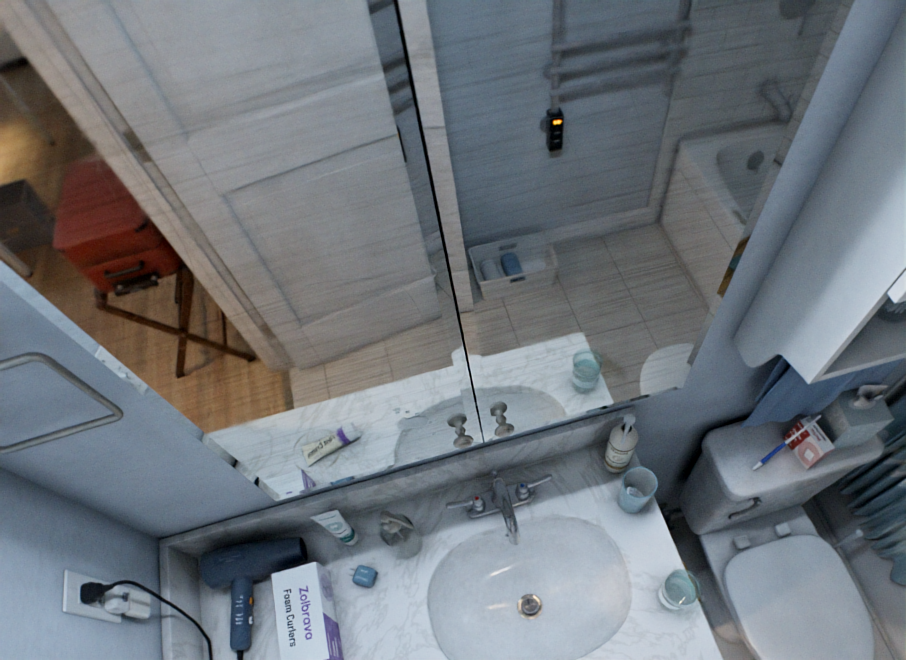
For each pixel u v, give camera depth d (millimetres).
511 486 1097
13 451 601
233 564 989
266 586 1054
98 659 765
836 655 1343
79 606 752
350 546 1078
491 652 1130
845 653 1344
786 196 652
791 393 1088
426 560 1060
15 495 696
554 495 1101
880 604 1778
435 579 1089
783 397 1055
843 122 569
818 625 1373
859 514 1695
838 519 1873
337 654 965
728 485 1196
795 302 745
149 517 917
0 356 531
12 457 674
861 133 554
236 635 978
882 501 1590
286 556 1018
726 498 1250
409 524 906
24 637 651
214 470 846
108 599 799
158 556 983
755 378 1108
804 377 774
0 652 612
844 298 653
